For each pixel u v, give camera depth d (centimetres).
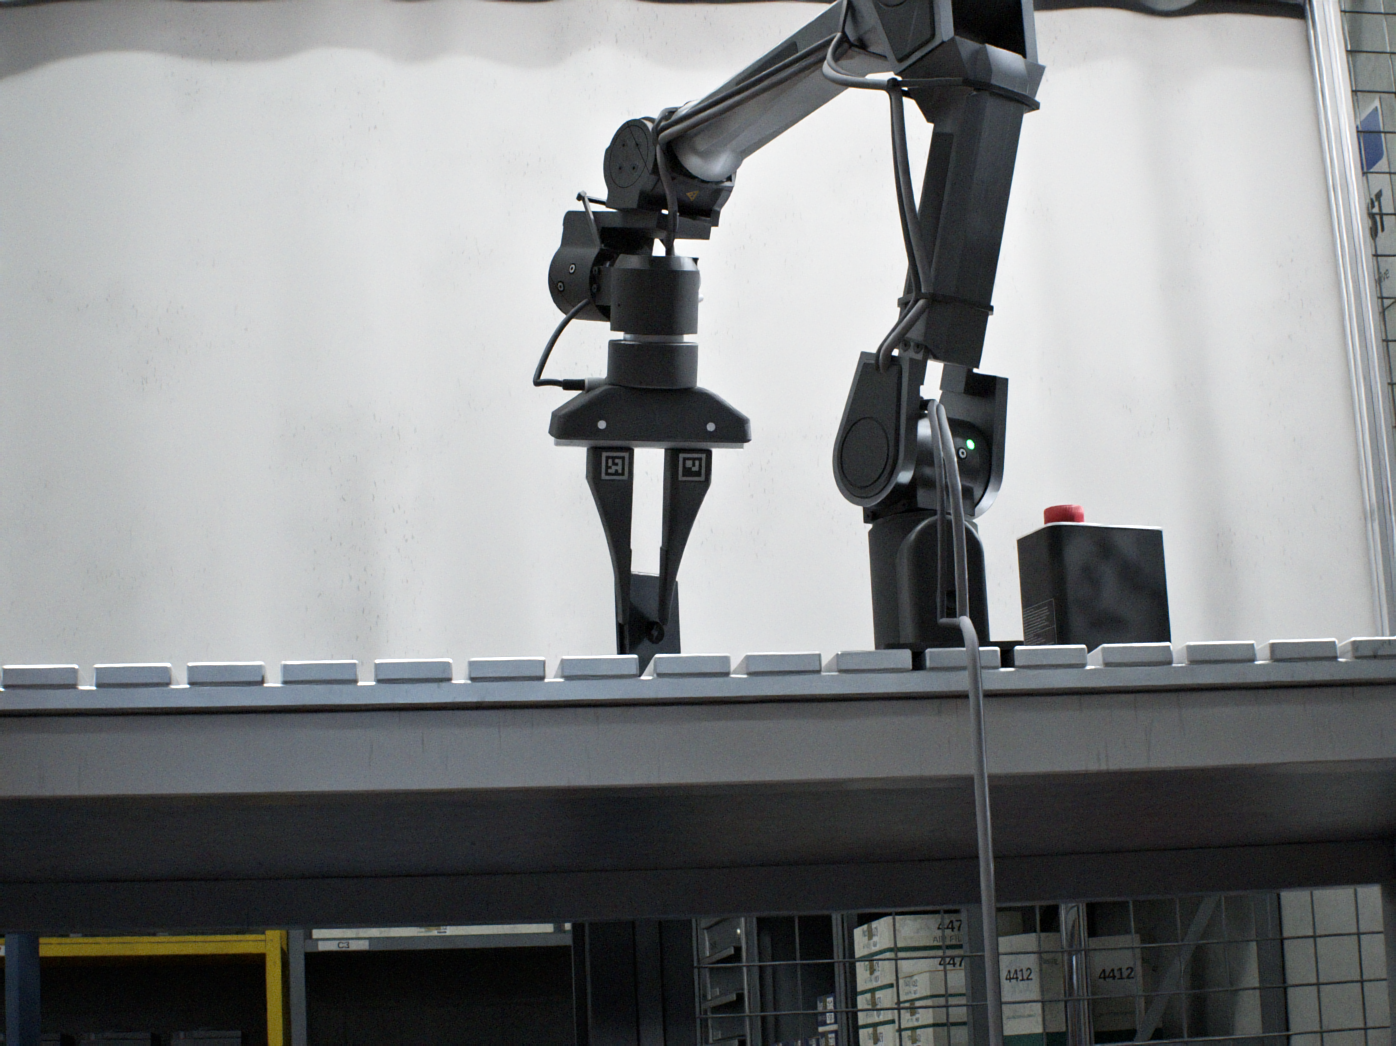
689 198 166.0
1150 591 195.2
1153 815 203.8
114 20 247.0
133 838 188.4
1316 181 260.4
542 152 250.7
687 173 163.3
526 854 210.7
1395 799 202.7
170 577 234.8
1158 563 196.1
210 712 130.5
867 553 245.3
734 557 243.9
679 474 167.7
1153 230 256.3
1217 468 252.7
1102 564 194.0
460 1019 630.7
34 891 220.9
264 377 241.6
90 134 244.1
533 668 132.1
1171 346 253.7
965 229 141.9
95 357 239.2
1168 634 195.1
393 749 131.2
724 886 229.2
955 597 137.8
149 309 240.5
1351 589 249.9
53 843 190.3
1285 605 250.0
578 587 241.4
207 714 130.4
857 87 144.3
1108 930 426.2
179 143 245.2
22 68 245.7
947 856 230.3
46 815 172.4
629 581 168.5
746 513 245.3
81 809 169.6
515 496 241.7
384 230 245.7
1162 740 136.7
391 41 250.8
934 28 141.9
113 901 221.7
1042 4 261.4
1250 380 254.9
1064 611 191.9
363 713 131.4
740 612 242.7
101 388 238.5
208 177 245.0
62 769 128.7
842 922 432.1
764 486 246.3
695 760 133.2
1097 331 253.7
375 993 629.4
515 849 206.3
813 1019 529.5
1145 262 255.3
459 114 249.7
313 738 130.8
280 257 244.4
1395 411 268.9
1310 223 259.0
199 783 129.5
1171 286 255.5
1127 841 225.2
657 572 241.0
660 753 133.0
